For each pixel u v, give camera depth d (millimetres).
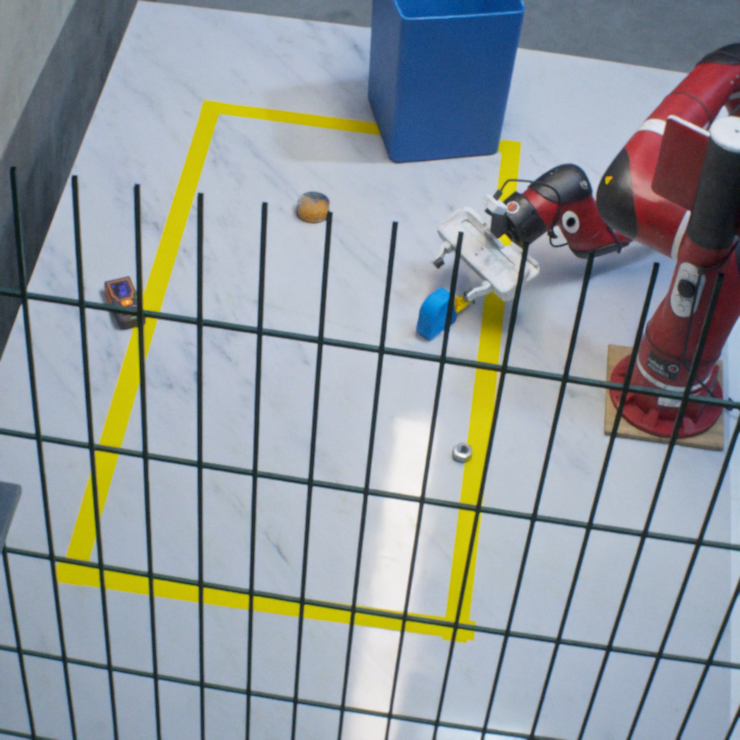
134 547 2848
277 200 3444
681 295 2904
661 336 2987
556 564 2884
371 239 3385
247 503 2927
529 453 3044
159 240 3344
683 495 3002
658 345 2997
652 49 5128
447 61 3364
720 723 2688
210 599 2789
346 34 3833
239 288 3270
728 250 2848
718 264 2850
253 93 3669
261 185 3471
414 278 3320
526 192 3210
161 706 2645
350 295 3278
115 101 3623
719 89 3113
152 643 1973
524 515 1722
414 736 2641
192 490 2938
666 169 2854
